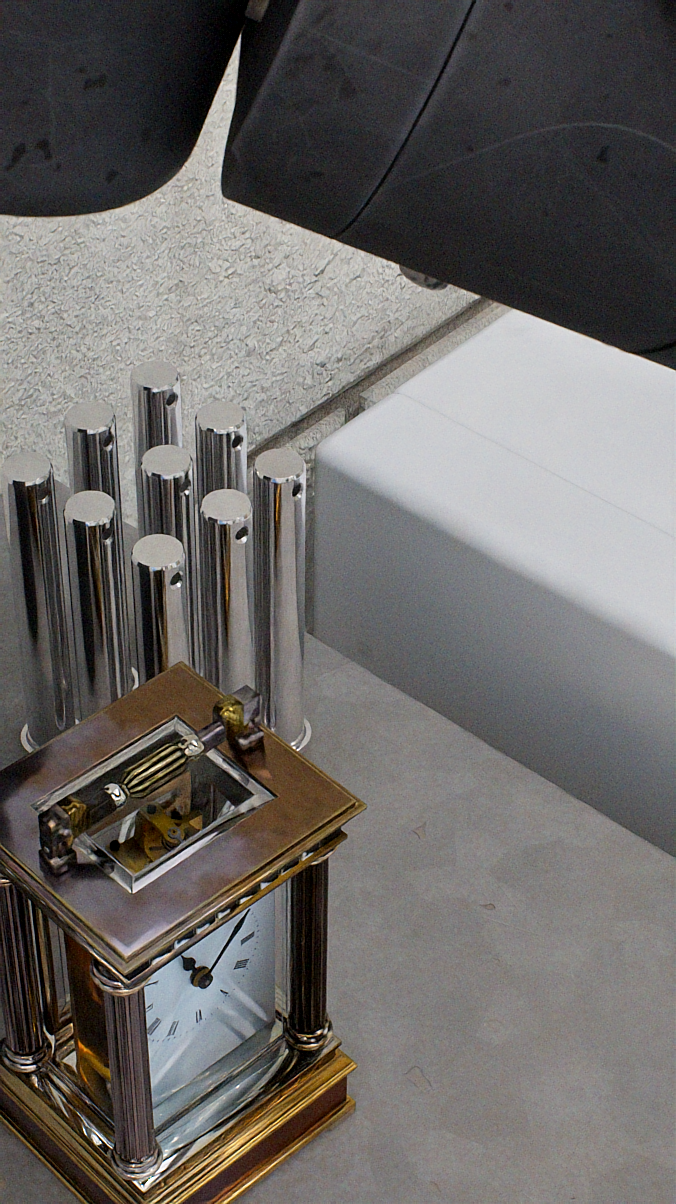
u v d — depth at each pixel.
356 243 0.225
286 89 0.203
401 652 0.701
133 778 0.410
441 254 0.220
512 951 0.520
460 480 0.665
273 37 0.207
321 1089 0.470
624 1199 0.471
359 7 0.197
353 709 0.579
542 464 0.672
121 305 0.656
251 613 0.518
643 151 0.204
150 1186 0.443
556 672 0.654
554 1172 0.476
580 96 0.201
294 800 0.421
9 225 0.604
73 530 0.497
